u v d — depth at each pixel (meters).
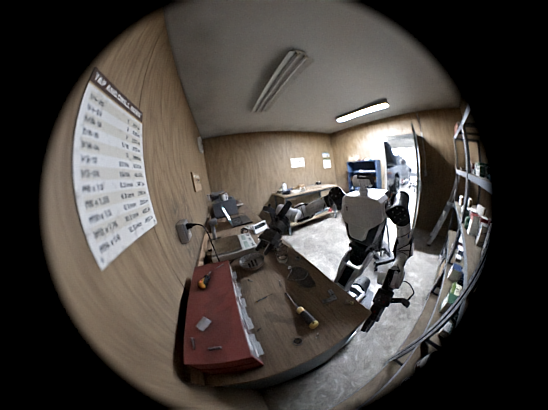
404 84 0.545
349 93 1.198
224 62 0.646
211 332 0.217
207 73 0.729
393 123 1.627
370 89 0.960
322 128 3.032
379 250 1.484
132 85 0.159
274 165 3.189
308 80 1.030
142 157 0.310
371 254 0.644
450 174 0.727
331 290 0.442
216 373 0.152
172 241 0.467
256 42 0.473
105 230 0.130
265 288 0.541
